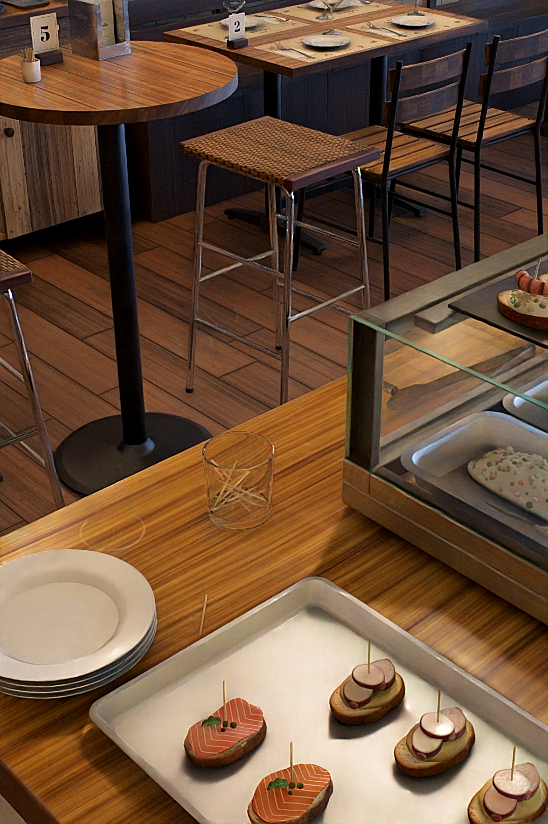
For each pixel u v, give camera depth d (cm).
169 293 412.1
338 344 378.5
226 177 483.8
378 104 464.8
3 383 358.5
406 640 116.4
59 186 429.2
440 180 507.5
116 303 296.0
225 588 127.0
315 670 115.9
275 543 133.8
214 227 463.6
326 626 121.4
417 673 115.3
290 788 100.0
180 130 458.3
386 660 112.2
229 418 340.0
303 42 412.3
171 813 101.1
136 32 475.3
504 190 496.8
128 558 131.6
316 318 394.5
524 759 105.7
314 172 296.2
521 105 600.9
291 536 134.9
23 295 411.8
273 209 346.5
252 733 106.0
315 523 137.0
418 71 368.0
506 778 99.4
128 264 291.0
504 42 392.3
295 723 109.8
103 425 332.8
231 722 106.4
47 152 420.2
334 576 128.6
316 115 505.0
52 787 103.6
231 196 489.7
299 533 135.3
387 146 375.5
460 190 497.0
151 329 388.6
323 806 100.4
